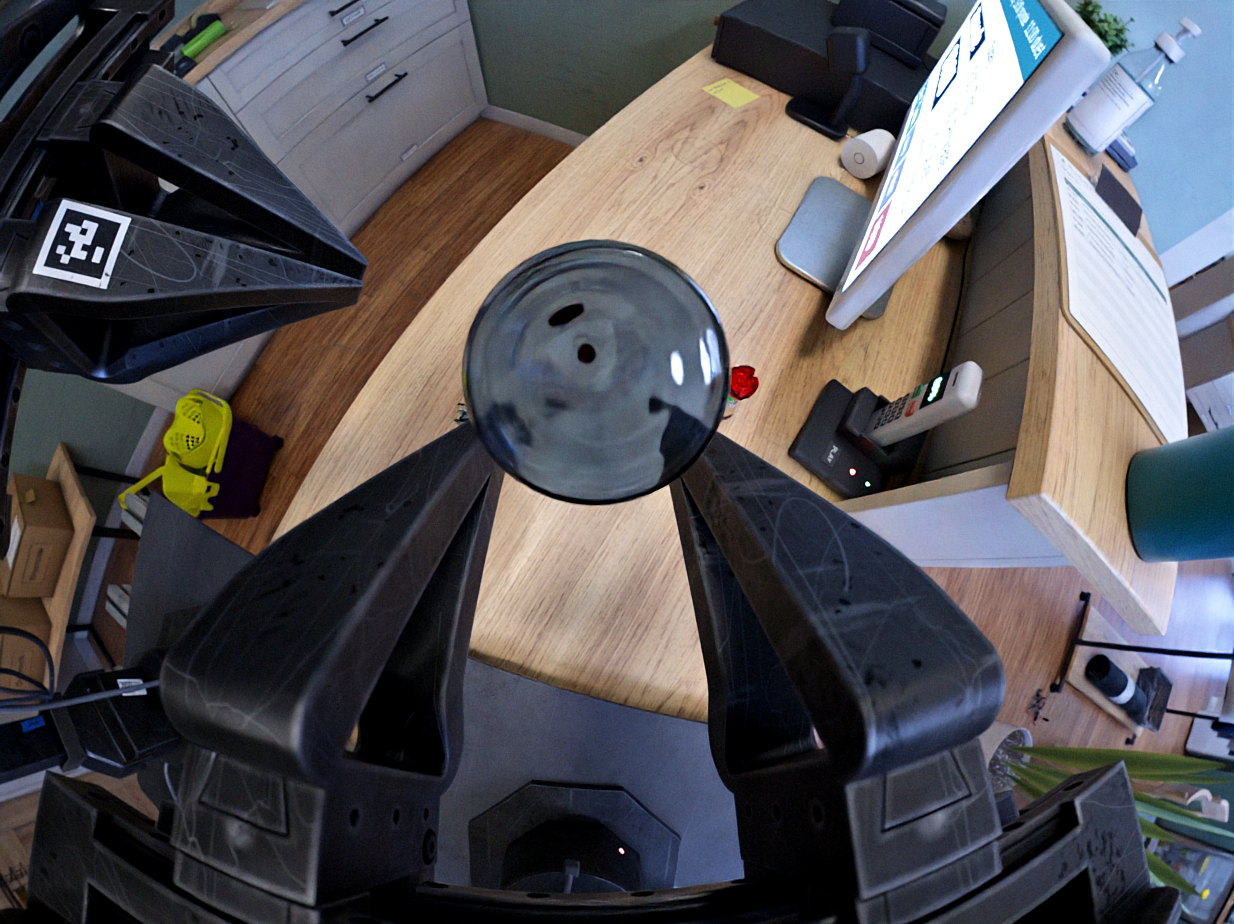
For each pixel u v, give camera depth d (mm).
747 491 61
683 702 393
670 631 408
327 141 931
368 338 1253
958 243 544
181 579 336
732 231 508
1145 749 1024
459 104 1282
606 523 426
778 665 66
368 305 1277
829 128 556
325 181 1025
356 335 1253
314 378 1216
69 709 136
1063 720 1082
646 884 299
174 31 419
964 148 164
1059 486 164
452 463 65
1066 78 84
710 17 760
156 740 201
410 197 1379
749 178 532
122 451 988
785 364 472
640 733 343
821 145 564
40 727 101
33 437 588
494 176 1411
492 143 1452
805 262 490
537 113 1373
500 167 1422
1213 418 877
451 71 1129
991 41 163
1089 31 60
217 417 869
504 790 323
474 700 341
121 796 623
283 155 826
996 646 1147
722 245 502
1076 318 185
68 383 680
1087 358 184
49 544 554
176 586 333
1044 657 1141
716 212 513
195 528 349
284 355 1227
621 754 338
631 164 525
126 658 302
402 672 61
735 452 73
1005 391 356
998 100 132
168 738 215
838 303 329
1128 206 221
